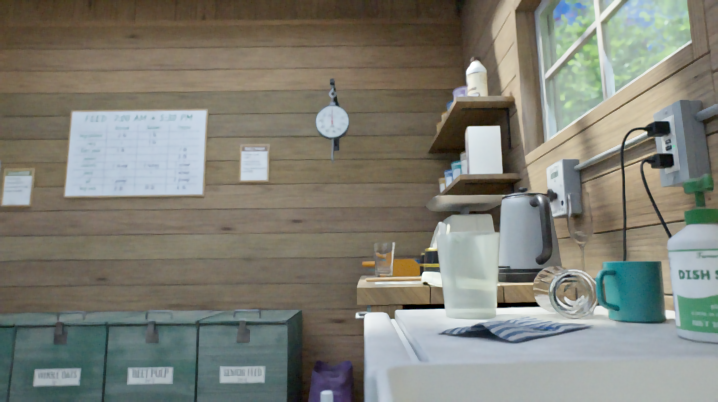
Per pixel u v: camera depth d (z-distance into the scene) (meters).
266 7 2.893
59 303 2.537
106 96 2.725
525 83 1.790
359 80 2.762
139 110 2.702
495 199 1.430
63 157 2.665
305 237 2.613
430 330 0.640
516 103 1.835
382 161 2.687
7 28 2.783
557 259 1.107
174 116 2.699
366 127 2.717
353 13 2.894
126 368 2.003
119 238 2.597
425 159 2.693
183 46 2.781
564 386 0.371
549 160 1.515
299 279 2.577
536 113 1.771
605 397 0.370
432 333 0.610
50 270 2.565
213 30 2.800
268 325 2.040
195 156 2.664
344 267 2.591
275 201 2.643
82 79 2.740
